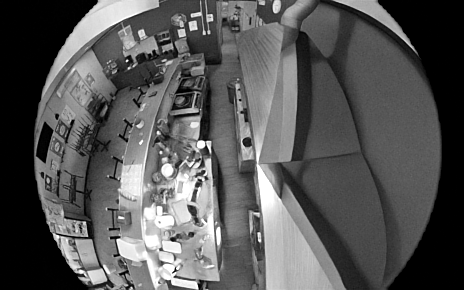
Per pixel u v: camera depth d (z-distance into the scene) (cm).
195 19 204.2
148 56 259.1
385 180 33.5
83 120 184.3
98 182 199.9
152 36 211.5
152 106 147.0
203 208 129.1
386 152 34.0
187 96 179.2
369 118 44.9
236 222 192.4
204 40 276.4
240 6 389.9
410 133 16.0
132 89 337.8
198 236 115.9
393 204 23.9
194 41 273.2
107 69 234.6
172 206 124.8
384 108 31.9
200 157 147.6
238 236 182.4
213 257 106.1
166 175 134.9
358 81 46.1
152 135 138.7
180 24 205.1
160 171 144.1
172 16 174.4
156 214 122.3
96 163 221.0
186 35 247.6
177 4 141.8
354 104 55.3
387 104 29.0
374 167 43.1
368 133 47.3
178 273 92.1
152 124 134.6
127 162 114.4
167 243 108.1
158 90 160.6
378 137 39.6
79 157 172.0
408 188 15.5
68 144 120.9
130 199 94.7
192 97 177.9
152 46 244.1
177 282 84.1
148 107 146.7
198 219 103.0
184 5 151.8
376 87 33.5
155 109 144.4
